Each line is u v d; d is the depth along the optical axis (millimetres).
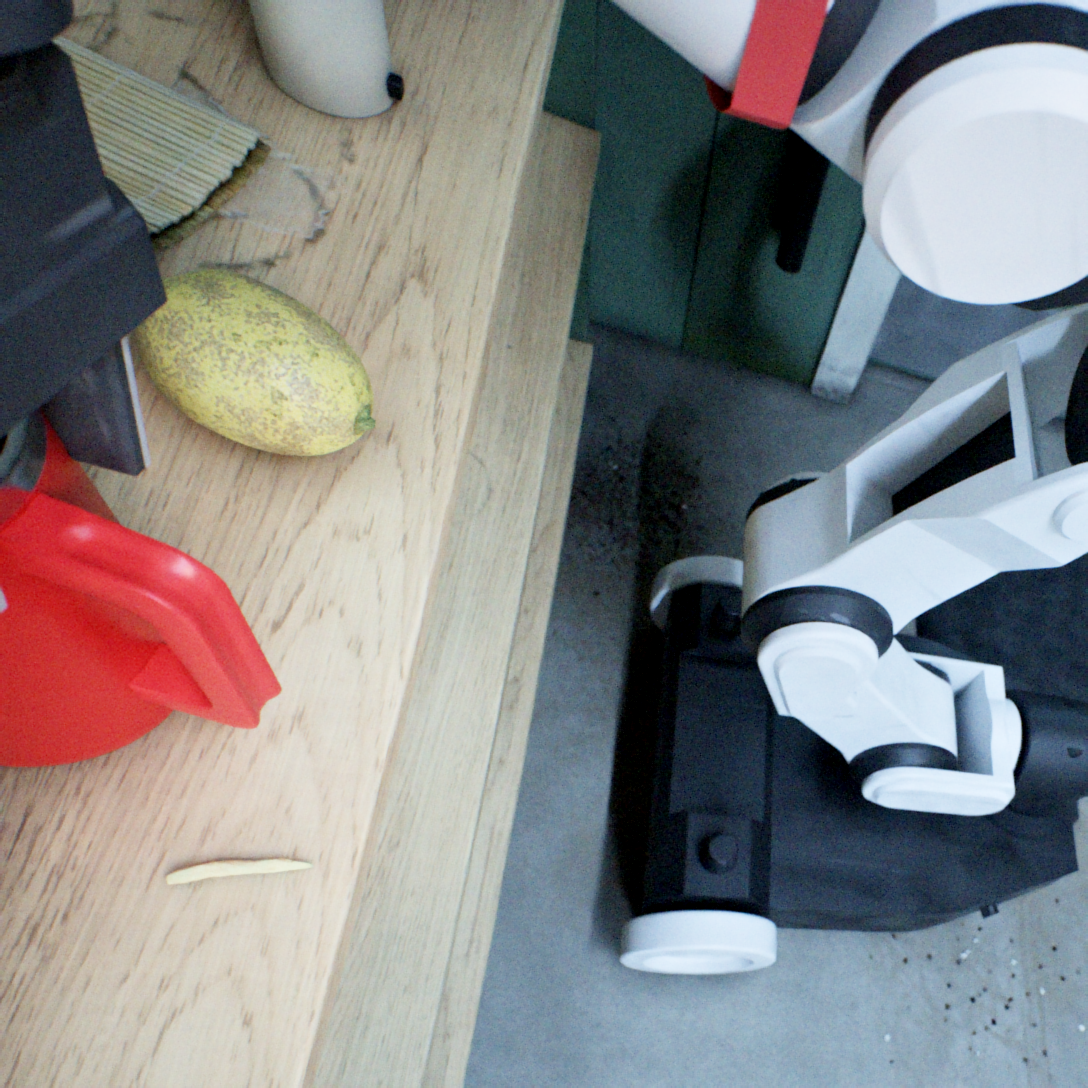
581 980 1135
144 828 360
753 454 1574
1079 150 208
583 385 1352
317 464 444
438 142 550
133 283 242
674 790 1077
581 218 1037
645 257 1443
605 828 1221
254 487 428
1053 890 1446
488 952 1009
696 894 1016
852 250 1430
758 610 741
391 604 429
